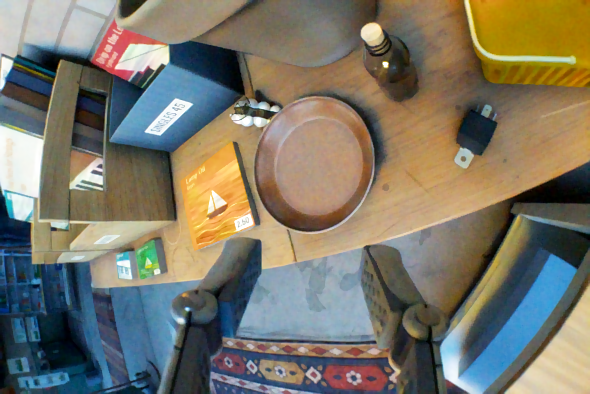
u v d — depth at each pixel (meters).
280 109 0.320
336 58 0.272
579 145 0.125
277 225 0.313
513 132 0.166
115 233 0.439
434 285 0.749
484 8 0.176
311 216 0.278
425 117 0.219
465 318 0.553
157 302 1.853
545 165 0.146
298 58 0.254
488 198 0.177
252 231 0.337
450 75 0.204
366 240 0.244
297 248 0.292
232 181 0.355
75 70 0.374
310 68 0.307
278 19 0.170
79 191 0.327
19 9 0.262
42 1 0.275
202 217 0.389
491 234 0.655
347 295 0.945
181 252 0.436
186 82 0.311
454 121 0.201
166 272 0.461
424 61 0.221
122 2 0.194
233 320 0.062
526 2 0.147
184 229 0.436
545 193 0.550
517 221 0.516
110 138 0.386
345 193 0.259
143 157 0.441
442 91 0.209
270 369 1.115
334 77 0.285
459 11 0.196
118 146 0.407
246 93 0.372
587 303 0.131
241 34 0.182
